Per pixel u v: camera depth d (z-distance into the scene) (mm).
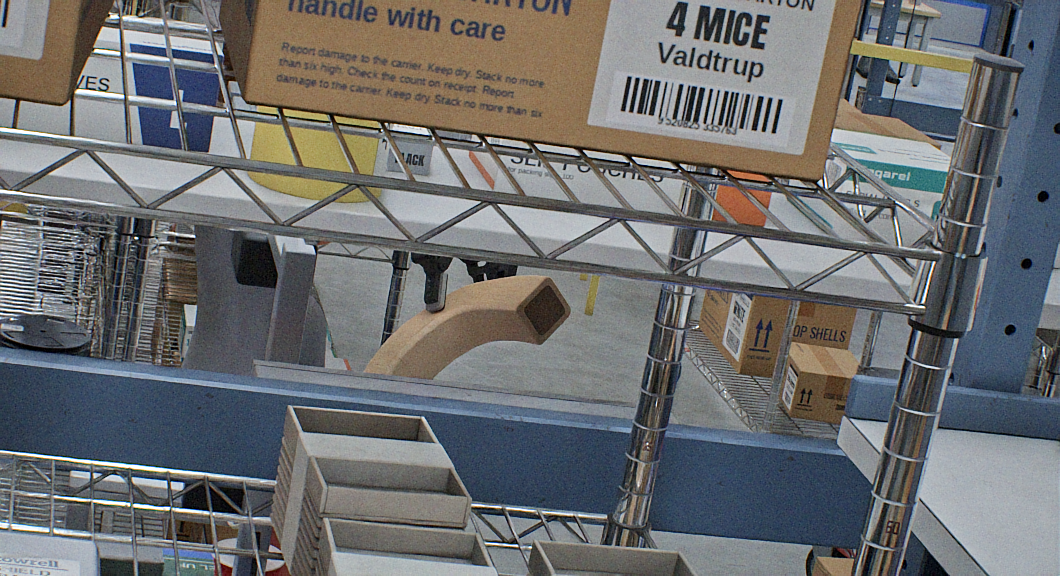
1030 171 1573
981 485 1498
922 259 1112
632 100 1182
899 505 1150
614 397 6286
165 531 4338
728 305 6162
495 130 1173
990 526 1422
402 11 1145
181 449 1799
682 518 1901
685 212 1551
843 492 1923
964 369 1623
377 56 1149
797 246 1934
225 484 1815
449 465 1429
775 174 1210
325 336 2867
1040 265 1596
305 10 1135
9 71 1057
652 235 1876
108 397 1775
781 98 1197
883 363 7115
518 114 1172
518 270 7385
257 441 1809
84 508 2716
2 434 1767
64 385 1765
